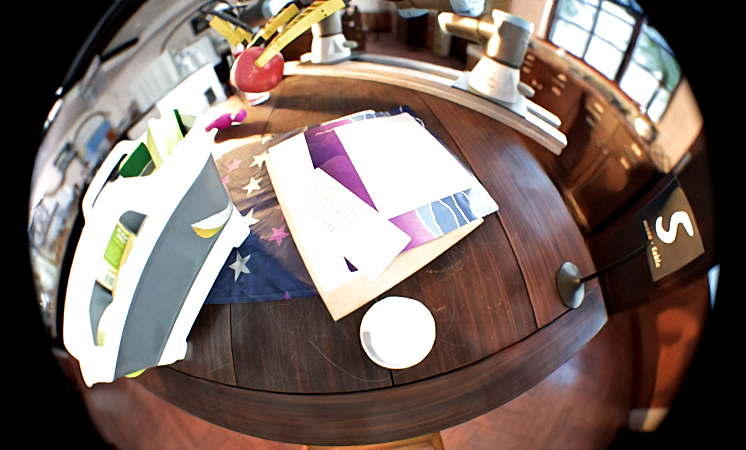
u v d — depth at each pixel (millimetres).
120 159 1379
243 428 112
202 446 356
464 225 223
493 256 208
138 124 639
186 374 134
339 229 223
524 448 389
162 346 102
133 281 65
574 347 138
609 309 670
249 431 112
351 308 184
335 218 230
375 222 226
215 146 348
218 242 170
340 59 458
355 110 360
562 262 196
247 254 217
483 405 129
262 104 425
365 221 227
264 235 229
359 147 290
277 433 117
